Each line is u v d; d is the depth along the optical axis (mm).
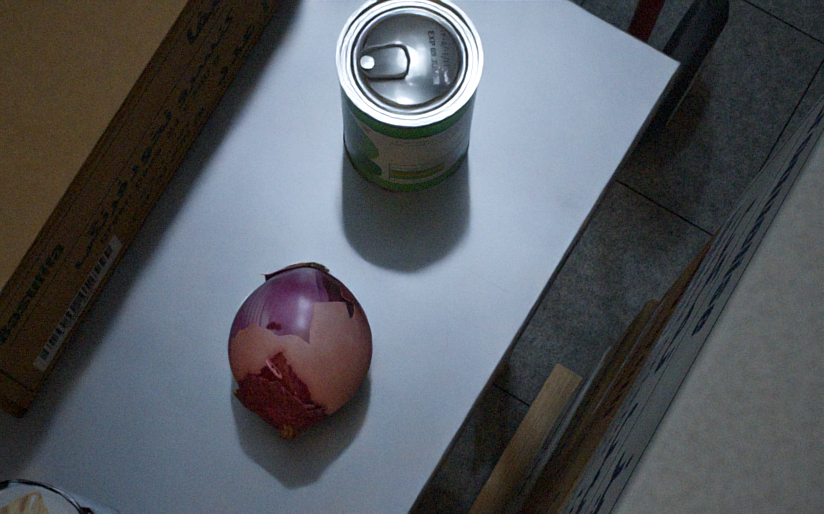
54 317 695
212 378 734
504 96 779
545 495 911
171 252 753
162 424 728
